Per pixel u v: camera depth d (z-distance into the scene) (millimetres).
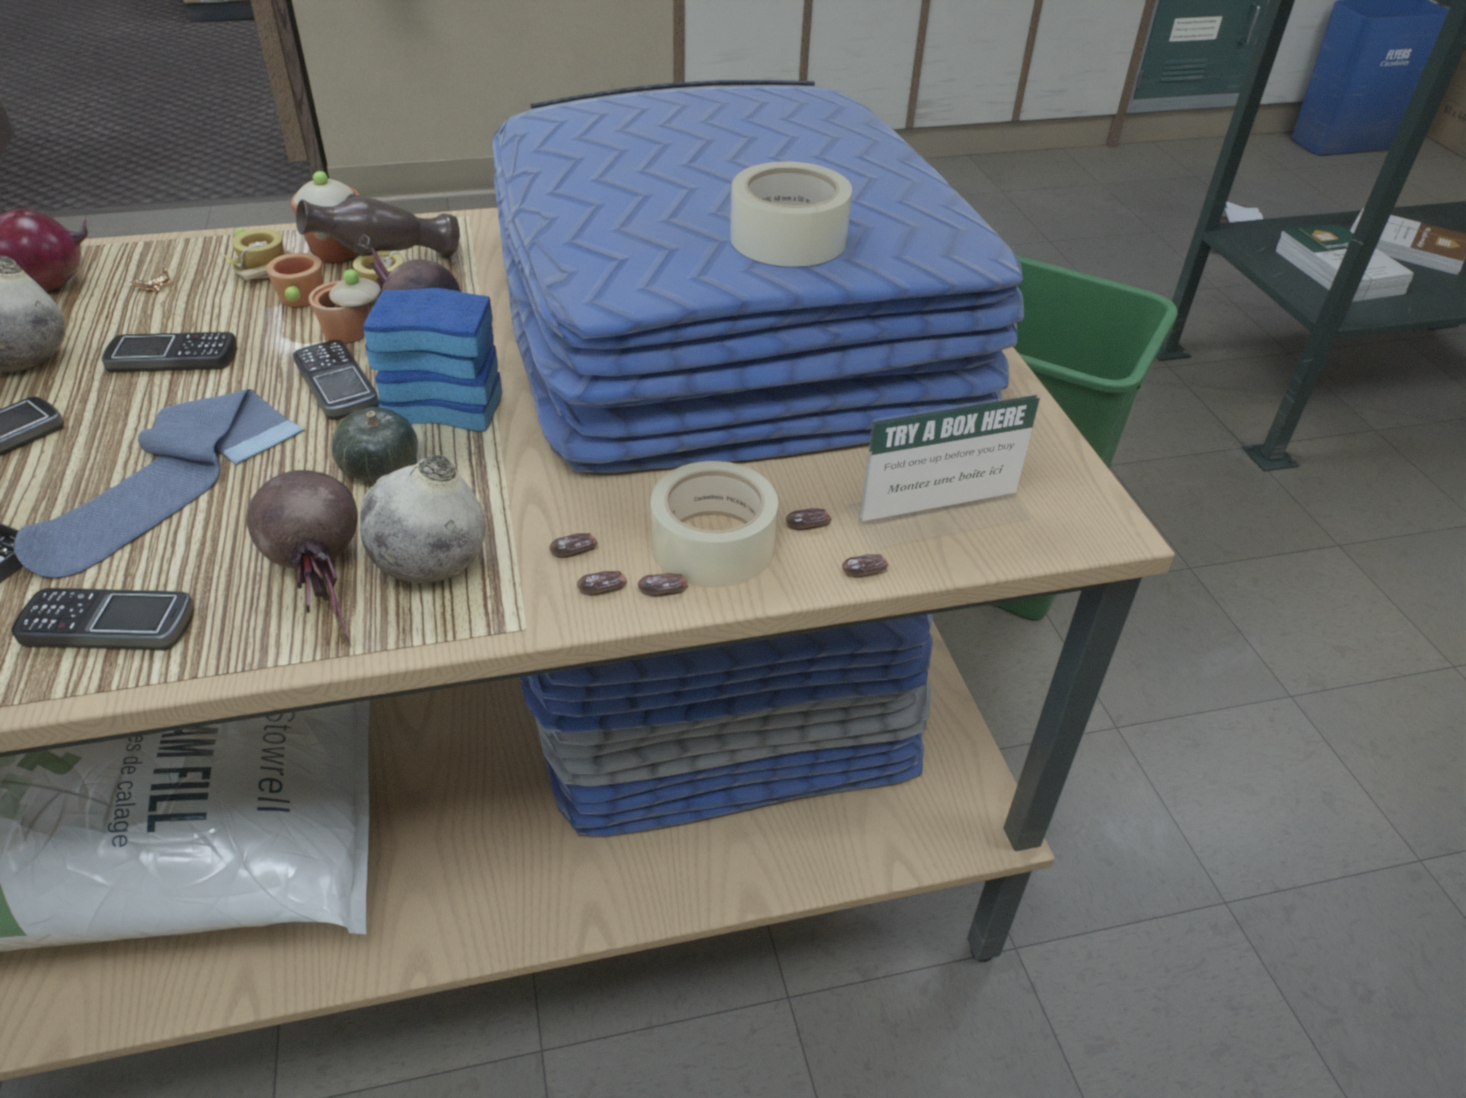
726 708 1160
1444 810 1628
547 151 1148
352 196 1217
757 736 1213
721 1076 1319
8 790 1051
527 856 1236
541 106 1254
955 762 1347
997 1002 1395
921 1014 1381
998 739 1704
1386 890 1528
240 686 810
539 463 1014
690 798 1253
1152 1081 1328
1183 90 3356
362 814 1179
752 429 994
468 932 1167
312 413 1060
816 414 1013
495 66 2864
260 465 1000
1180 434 2310
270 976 1126
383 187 2997
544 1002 1380
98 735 799
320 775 1154
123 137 3285
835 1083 1317
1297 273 2211
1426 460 2265
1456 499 2173
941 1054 1345
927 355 979
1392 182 1855
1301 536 2078
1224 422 2346
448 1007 1372
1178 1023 1381
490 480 992
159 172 3114
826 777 1279
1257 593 1960
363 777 1222
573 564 916
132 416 1049
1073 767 1669
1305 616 1921
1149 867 1545
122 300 1205
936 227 1030
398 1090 1298
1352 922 1490
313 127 2865
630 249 980
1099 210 3090
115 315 1182
